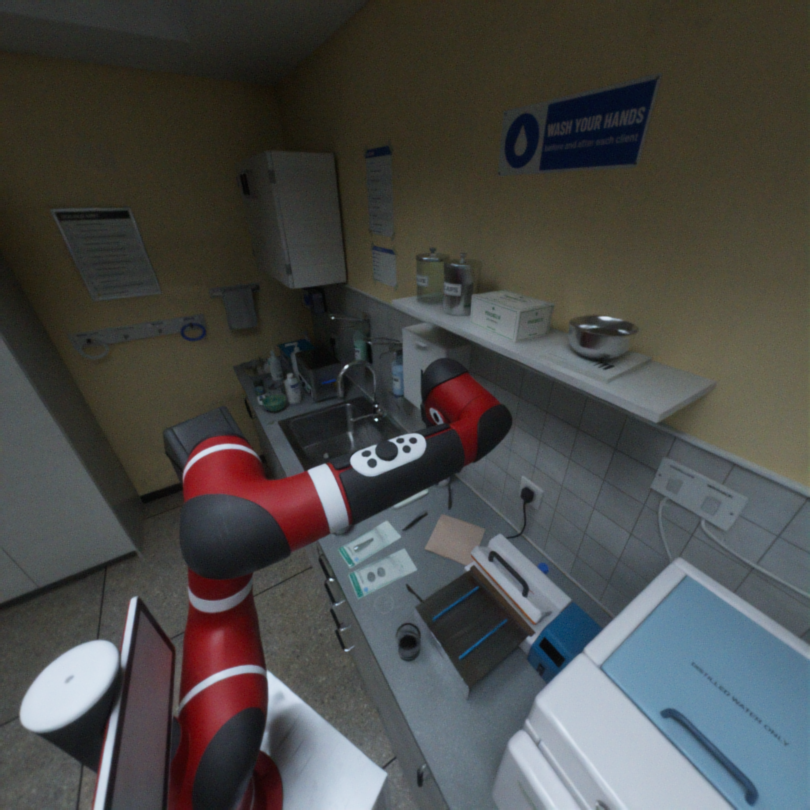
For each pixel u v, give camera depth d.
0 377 1.492
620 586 0.941
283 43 1.431
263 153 1.489
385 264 1.511
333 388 2.036
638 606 0.633
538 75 0.750
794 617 0.635
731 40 0.508
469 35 0.861
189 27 1.347
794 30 0.460
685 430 0.706
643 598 0.646
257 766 0.750
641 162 0.641
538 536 1.165
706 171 0.570
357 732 1.469
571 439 0.939
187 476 0.465
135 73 1.694
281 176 1.522
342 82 1.394
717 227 0.578
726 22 0.507
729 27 0.506
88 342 1.953
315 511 0.420
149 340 2.180
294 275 1.723
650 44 0.584
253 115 1.992
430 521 1.285
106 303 1.996
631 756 0.465
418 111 1.084
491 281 1.030
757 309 0.566
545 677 0.842
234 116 1.951
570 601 0.907
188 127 1.871
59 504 1.811
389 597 1.044
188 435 1.947
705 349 0.640
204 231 2.097
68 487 1.801
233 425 2.097
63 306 1.906
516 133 0.828
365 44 1.207
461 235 1.080
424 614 0.931
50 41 1.387
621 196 0.683
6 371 1.494
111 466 2.179
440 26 0.926
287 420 1.870
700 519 0.722
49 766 1.391
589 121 0.691
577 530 1.013
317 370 1.934
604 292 0.763
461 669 0.822
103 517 1.954
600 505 0.921
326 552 1.178
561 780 0.522
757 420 0.606
